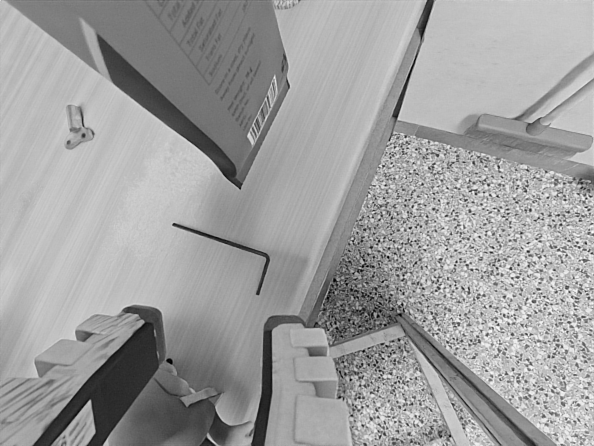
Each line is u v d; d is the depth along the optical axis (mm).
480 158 974
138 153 187
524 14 510
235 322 146
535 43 551
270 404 56
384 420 895
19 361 178
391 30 156
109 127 199
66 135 209
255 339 142
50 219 196
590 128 693
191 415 110
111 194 186
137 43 58
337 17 167
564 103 584
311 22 172
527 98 684
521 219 907
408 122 985
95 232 183
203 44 74
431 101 835
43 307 182
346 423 52
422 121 948
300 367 64
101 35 53
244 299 148
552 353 819
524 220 905
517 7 504
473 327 882
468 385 392
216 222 161
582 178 884
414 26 162
